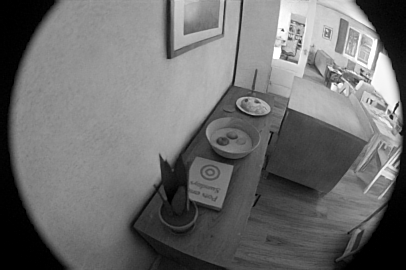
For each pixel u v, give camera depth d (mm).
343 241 1054
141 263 765
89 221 375
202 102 1026
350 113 1273
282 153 1472
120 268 553
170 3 432
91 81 311
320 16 4648
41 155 223
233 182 782
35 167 208
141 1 344
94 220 396
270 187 1664
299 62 2720
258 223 1356
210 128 946
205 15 686
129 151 514
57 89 234
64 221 283
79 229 334
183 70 695
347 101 1485
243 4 1170
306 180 1481
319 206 1436
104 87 354
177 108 750
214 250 531
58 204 268
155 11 410
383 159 1320
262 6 1122
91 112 337
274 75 3083
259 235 1263
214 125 973
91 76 307
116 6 284
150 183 695
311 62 5706
